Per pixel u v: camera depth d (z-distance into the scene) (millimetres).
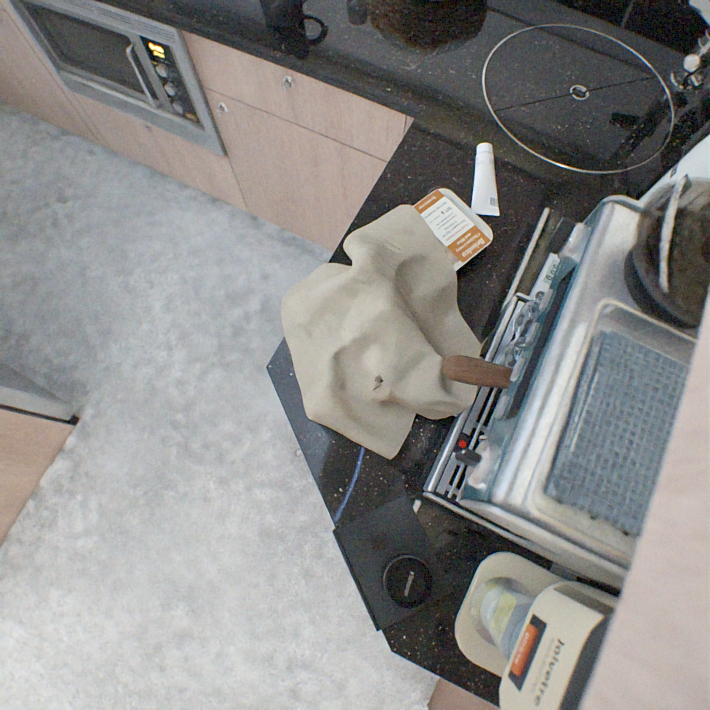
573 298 423
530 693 360
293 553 1471
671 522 193
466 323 768
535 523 364
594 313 386
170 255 1796
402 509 672
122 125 1636
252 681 1352
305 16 988
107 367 1651
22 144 1963
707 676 137
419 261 733
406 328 673
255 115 1216
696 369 229
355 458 698
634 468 359
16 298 1733
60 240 1810
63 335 1689
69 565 1444
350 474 691
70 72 1471
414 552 653
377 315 667
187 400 1621
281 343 753
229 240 1820
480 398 667
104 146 1890
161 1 1004
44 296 1737
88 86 1465
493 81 936
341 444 705
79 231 1827
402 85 927
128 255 1793
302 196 1489
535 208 840
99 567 1444
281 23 963
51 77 1551
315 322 728
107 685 1336
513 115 908
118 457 1555
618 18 1008
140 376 1645
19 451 1361
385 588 610
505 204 841
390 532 662
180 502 1512
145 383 1637
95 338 1684
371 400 694
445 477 632
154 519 1495
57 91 1629
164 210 1860
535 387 400
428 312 747
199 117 1352
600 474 355
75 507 1500
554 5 1015
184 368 1655
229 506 1512
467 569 651
